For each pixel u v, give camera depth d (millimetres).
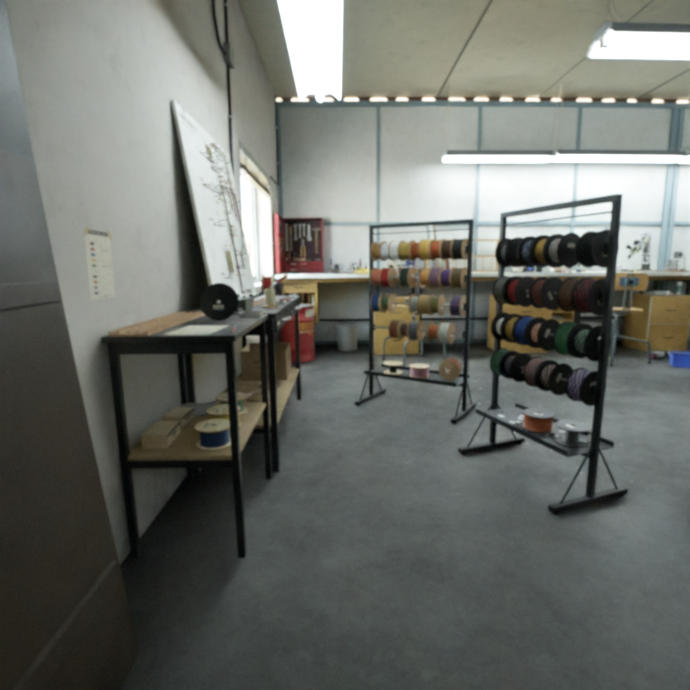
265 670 1099
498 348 2325
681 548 1549
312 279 4958
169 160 1979
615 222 1641
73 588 917
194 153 2169
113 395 1428
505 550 1562
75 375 1004
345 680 1071
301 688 1050
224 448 1528
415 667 1104
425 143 5361
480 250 5591
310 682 1066
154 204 1817
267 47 4020
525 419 2094
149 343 1403
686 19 3535
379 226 3099
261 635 1207
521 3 3345
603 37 2210
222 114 2877
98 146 1392
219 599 1341
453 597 1341
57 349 950
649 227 5563
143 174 1715
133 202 1631
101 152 1410
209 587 1393
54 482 896
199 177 2191
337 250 5571
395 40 3917
